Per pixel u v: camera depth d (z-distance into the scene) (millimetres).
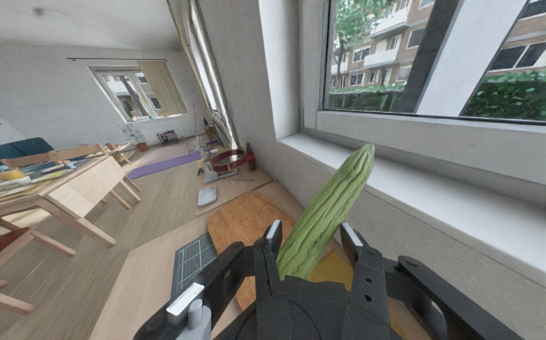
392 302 276
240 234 421
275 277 58
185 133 4469
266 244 91
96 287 936
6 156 2361
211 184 779
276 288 53
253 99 618
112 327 286
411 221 203
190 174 2262
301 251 104
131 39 2756
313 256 105
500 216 169
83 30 2277
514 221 161
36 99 2772
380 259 72
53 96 2867
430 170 260
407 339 234
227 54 731
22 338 753
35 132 2909
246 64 550
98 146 1579
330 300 53
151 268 383
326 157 358
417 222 197
